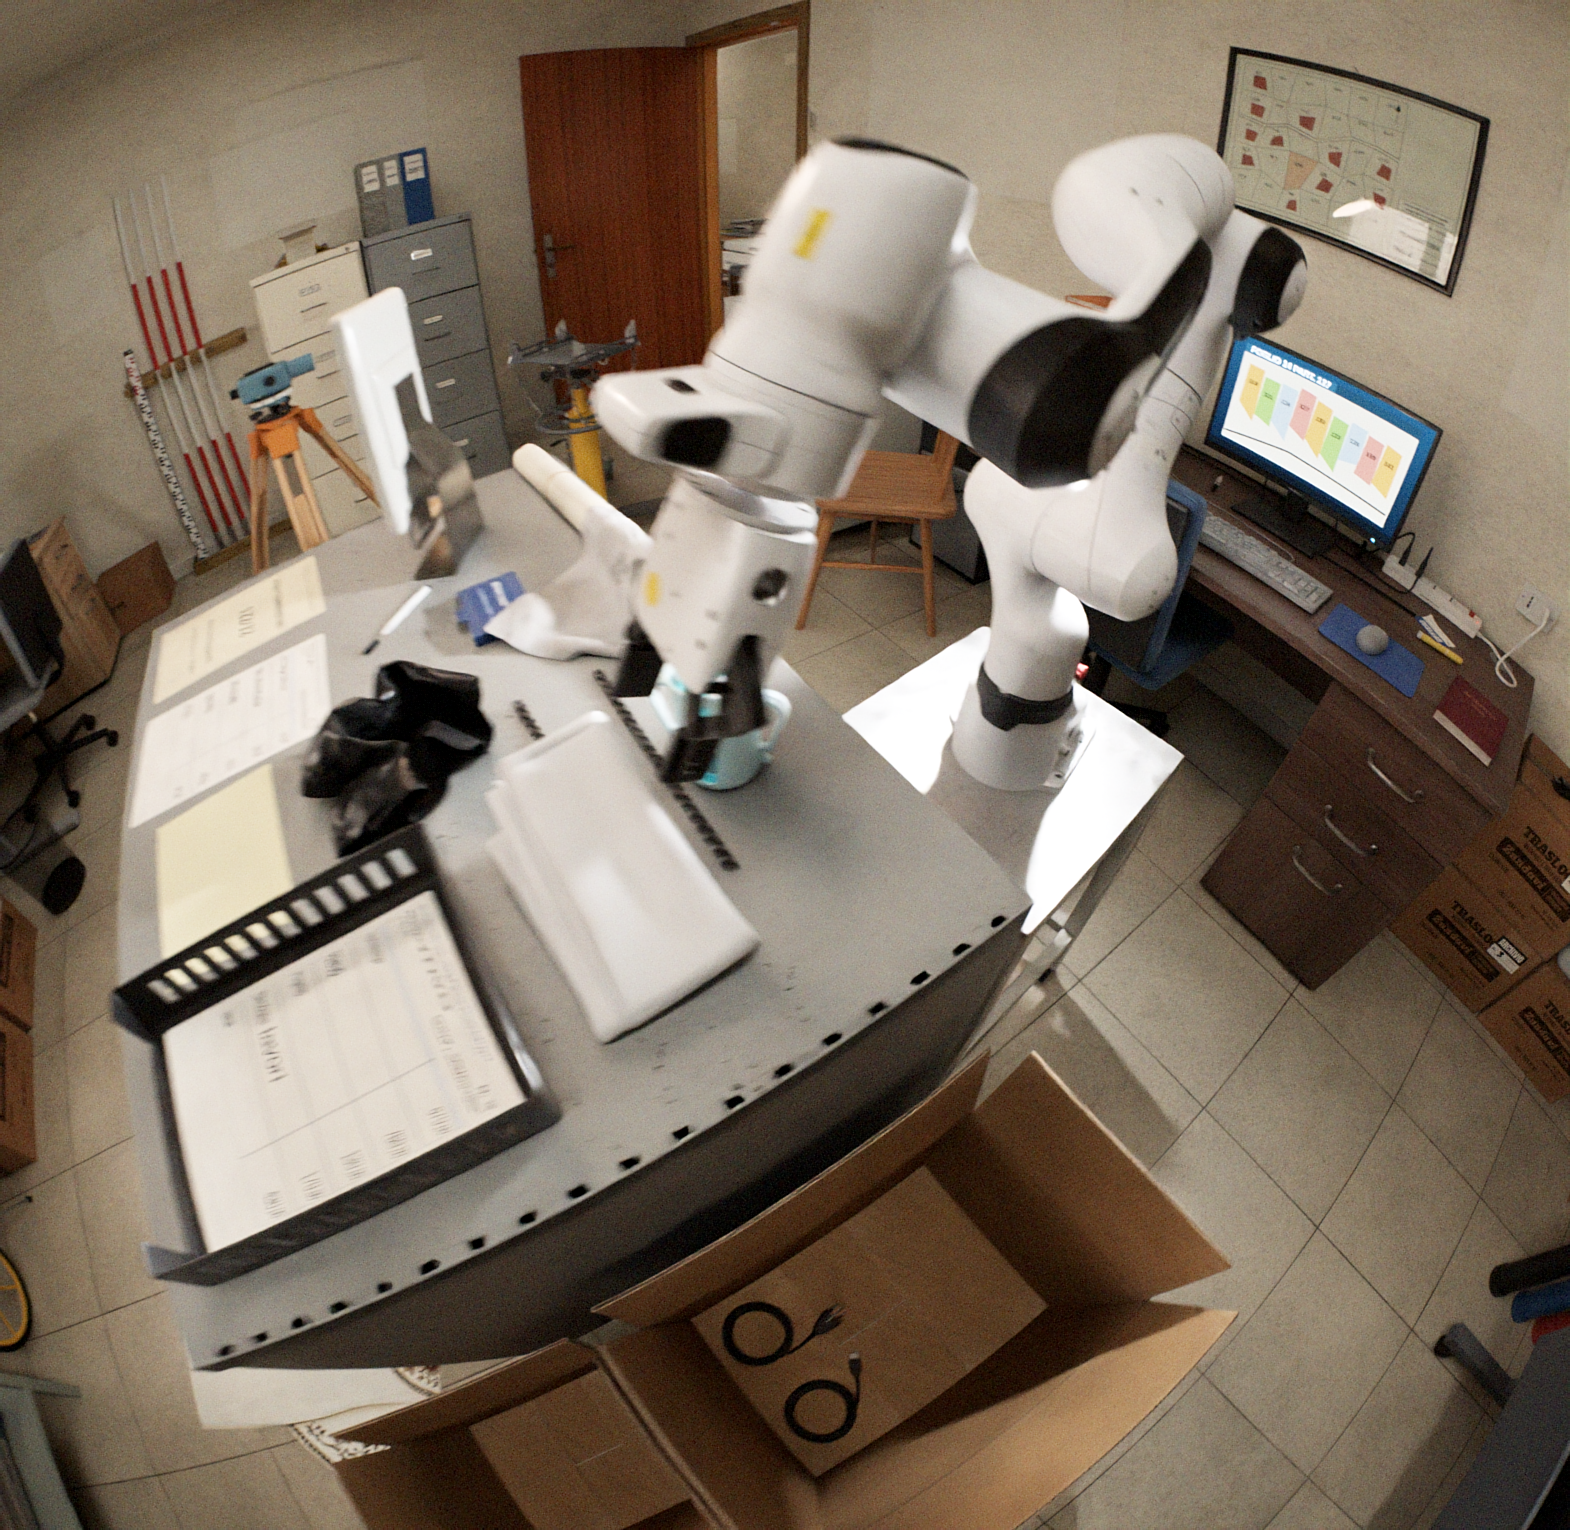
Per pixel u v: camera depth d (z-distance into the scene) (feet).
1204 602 5.774
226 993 1.501
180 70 3.451
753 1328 3.162
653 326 11.081
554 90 7.026
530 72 6.599
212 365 7.102
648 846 1.685
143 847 1.815
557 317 10.002
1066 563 2.082
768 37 12.837
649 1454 2.599
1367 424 3.541
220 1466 1.870
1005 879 1.867
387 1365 1.518
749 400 0.932
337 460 4.828
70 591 6.000
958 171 0.763
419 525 2.795
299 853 1.850
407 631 2.588
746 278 0.895
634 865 1.672
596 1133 1.396
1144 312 0.970
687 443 0.913
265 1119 1.281
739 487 1.052
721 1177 1.847
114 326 5.513
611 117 7.832
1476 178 2.151
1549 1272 2.116
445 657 2.469
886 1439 2.630
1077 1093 4.152
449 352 8.084
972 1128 2.939
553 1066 1.494
